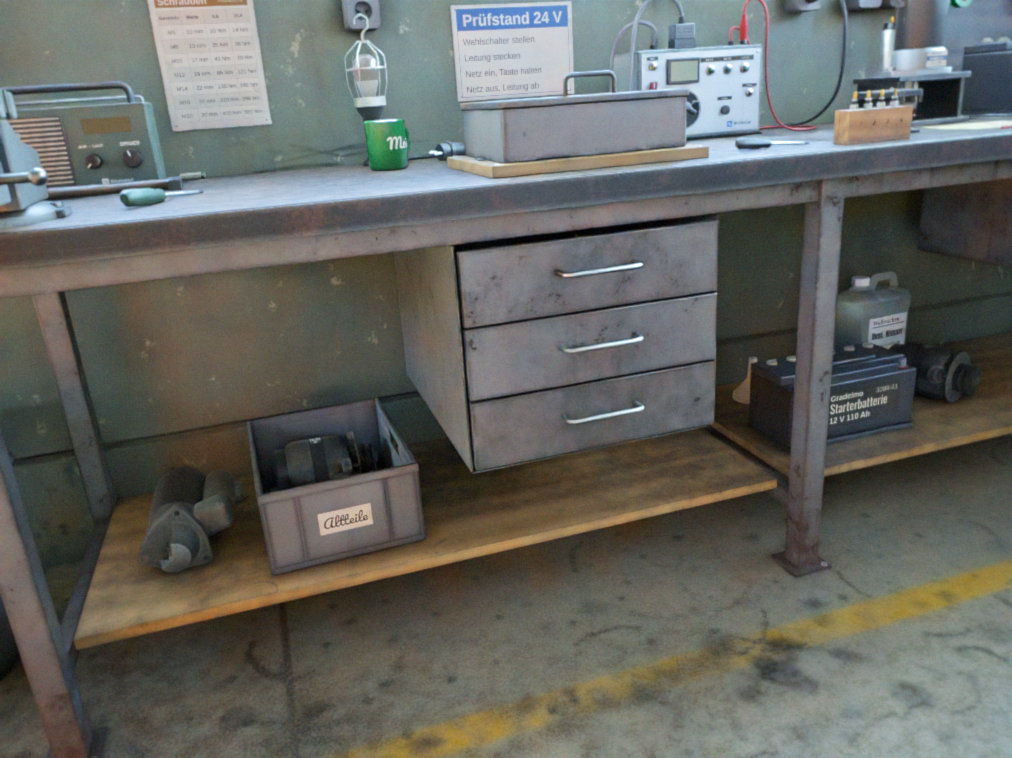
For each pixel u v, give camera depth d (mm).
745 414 2072
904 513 1905
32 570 1215
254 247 1185
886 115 1460
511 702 1396
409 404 2090
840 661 1440
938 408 2028
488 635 1574
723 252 2248
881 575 1677
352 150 1859
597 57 1972
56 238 1055
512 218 1296
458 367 1369
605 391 1425
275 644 1591
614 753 1274
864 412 1880
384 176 1466
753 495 2035
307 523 1487
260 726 1381
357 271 1945
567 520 1619
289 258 1206
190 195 1359
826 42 2154
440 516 1668
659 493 1701
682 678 1425
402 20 1809
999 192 2023
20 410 1803
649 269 1380
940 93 1895
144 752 1342
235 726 1385
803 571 1699
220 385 1924
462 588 1731
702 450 1886
